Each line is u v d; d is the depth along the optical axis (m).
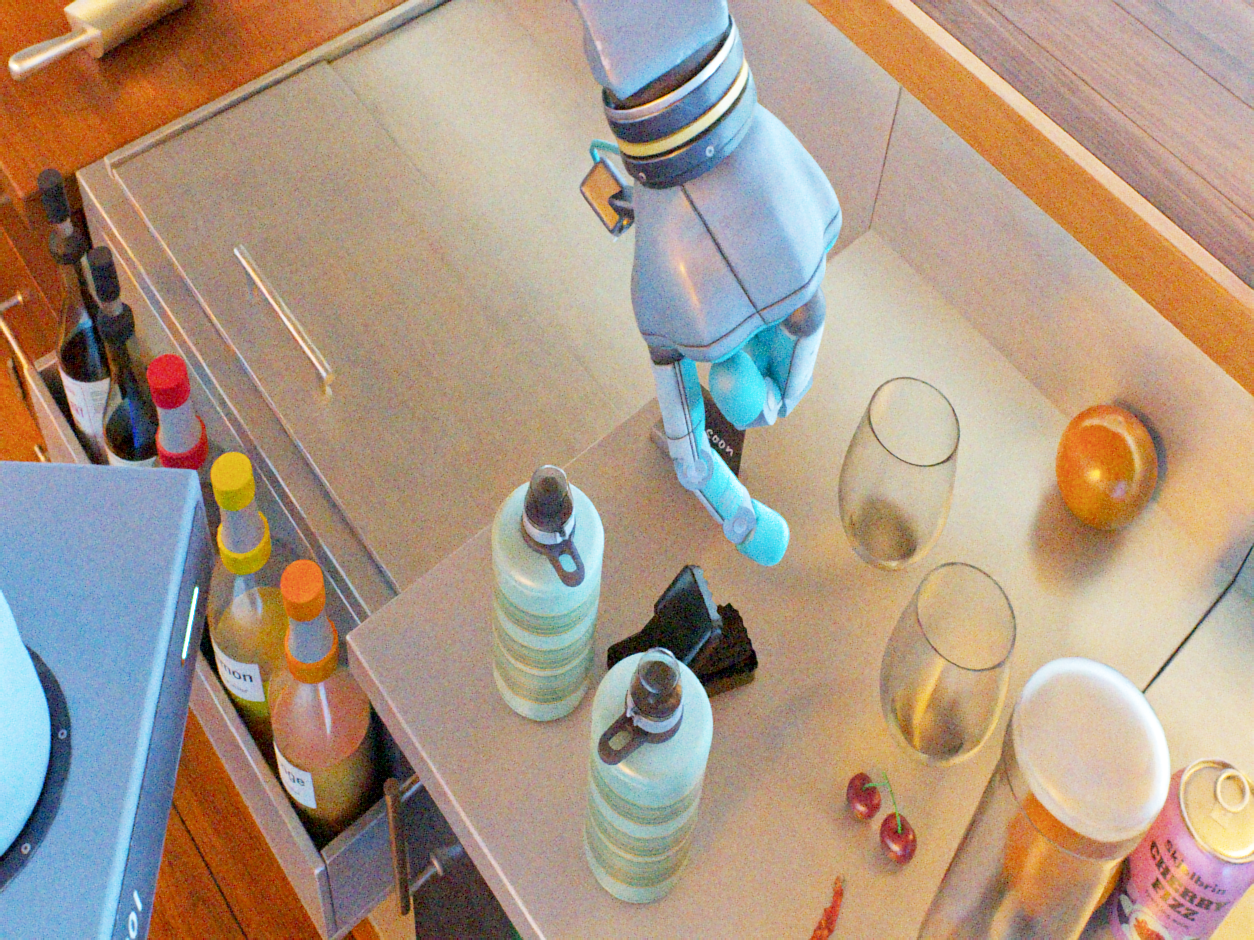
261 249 1.237
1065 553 1.017
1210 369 0.965
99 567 0.838
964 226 1.104
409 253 1.252
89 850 0.740
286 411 1.137
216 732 1.221
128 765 0.769
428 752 0.878
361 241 1.255
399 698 0.897
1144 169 0.970
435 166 1.330
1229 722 0.950
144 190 1.264
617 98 0.503
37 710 0.741
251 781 1.168
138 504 0.866
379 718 1.143
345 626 1.119
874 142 1.150
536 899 0.831
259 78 1.357
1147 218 0.940
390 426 1.139
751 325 0.521
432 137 1.353
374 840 1.135
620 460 1.025
